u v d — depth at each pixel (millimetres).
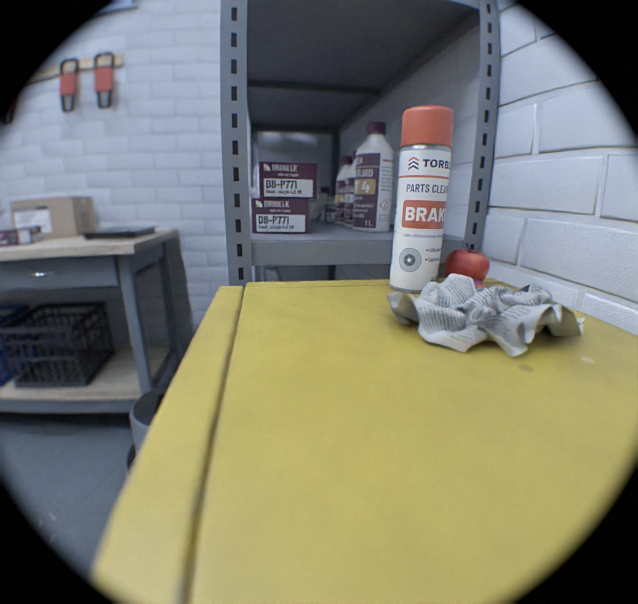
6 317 1317
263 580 93
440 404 188
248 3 507
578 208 363
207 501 122
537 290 335
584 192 352
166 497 126
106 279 1123
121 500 122
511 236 487
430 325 286
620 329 303
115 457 1251
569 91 349
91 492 1065
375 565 98
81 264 1092
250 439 158
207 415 181
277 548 104
